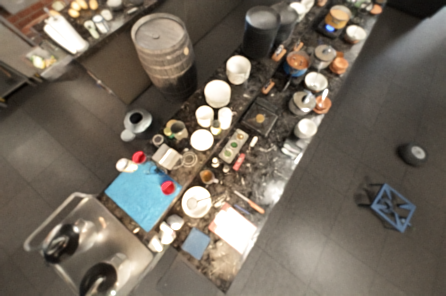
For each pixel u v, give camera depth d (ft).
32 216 5.925
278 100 4.908
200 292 3.606
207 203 3.680
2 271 5.334
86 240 3.178
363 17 6.049
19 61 6.940
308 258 5.626
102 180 6.425
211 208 3.799
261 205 3.843
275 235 5.857
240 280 5.370
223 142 4.392
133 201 3.145
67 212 5.994
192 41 8.577
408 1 9.977
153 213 3.076
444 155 7.076
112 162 6.688
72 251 2.932
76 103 7.651
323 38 5.904
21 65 7.057
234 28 9.696
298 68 4.656
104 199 3.160
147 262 3.322
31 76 7.631
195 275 3.714
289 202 6.266
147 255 3.365
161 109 7.624
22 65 7.082
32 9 7.831
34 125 7.210
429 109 7.911
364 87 8.313
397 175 6.722
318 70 4.921
